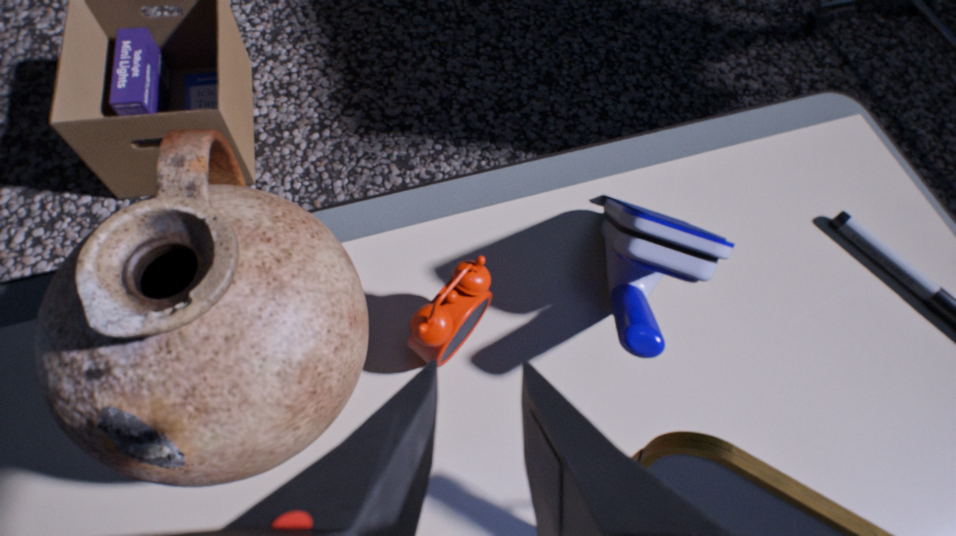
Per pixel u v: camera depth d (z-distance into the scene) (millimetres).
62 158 1200
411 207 403
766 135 466
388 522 85
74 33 1078
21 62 1299
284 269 243
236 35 1232
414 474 99
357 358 271
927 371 384
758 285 401
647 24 1556
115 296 211
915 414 370
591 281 390
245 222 249
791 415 361
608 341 371
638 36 1531
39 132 1222
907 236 432
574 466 83
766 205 433
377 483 78
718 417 356
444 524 314
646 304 335
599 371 362
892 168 461
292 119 1301
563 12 1544
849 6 1534
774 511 218
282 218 261
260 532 63
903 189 453
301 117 1306
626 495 76
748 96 1472
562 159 435
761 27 1594
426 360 321
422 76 1393
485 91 1394
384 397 342
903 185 454
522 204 412
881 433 362
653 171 437
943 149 1455
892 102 1513
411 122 1330
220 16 1105
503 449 335
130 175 1110
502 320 371
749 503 221
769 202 434
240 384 225
